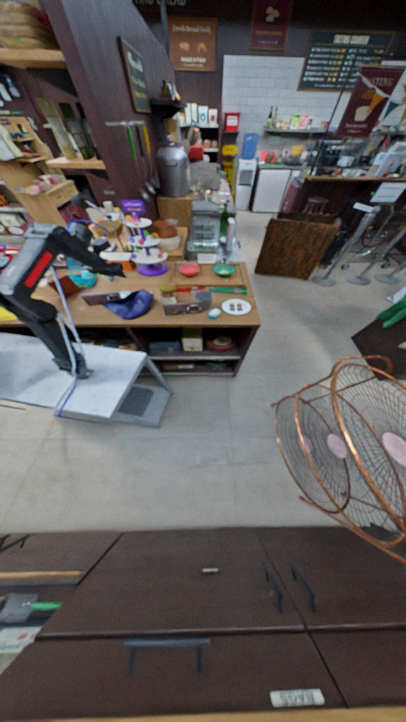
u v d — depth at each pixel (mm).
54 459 1201
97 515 1037
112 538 870
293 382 1580
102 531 998
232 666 377
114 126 714
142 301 869
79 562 702
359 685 346
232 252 1369
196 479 1147
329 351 1798
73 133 773
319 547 783
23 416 1368
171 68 2017
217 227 1674
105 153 763
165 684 350
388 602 519
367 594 546
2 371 745
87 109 661
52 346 572
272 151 3787
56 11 509
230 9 2541
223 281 1050
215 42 2741
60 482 1127
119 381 725
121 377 736
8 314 844
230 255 1339
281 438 1302
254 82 3063
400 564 674
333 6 2529
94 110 663
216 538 861
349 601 524
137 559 716
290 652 401
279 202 4149
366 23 2635
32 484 1119
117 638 441
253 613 491
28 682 355
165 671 370
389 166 2709
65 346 594
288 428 1345
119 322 838
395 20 2617
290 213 2093
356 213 2911
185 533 909
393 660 384
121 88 845
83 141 821
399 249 3208
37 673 369
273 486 1132
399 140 3639
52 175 2878
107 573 642
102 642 424
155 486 1122
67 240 500
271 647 410
